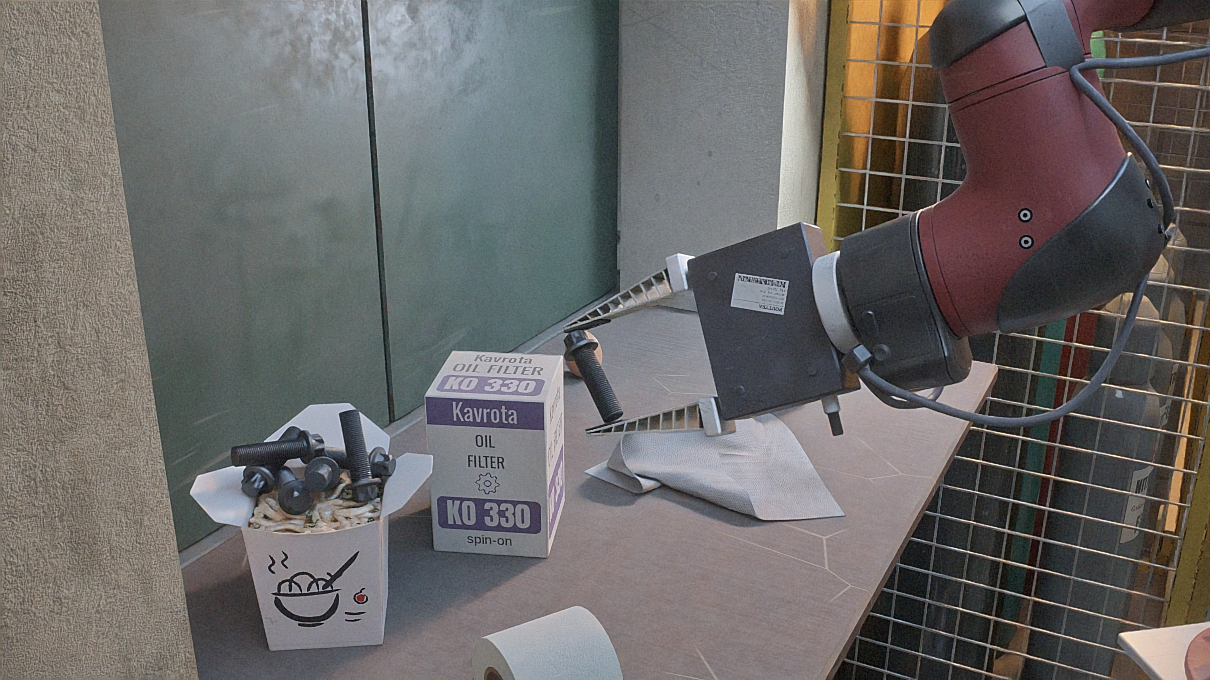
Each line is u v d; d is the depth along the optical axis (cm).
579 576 97.4
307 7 102.1
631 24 150.8
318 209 108.2
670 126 152.8
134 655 64.2
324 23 104.4
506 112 133.9
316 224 108.3
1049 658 193.1
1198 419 255.7
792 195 153.5
